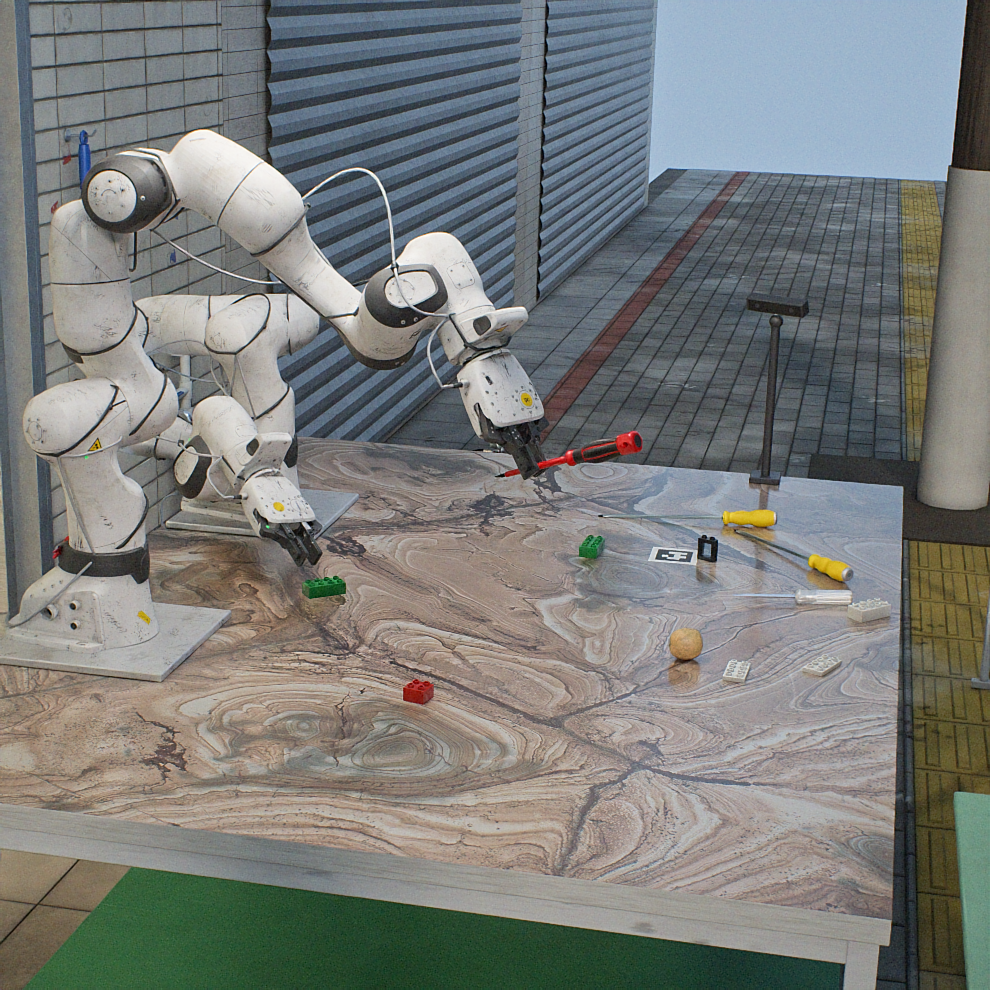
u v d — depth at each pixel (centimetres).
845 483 362.1
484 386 243.4
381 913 297.8
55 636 262.7
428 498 344.0
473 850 206.9
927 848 375.9
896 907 350.9
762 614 286.2
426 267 245.1
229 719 240.9
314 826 211.6
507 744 235.5
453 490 349.8
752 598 293.5
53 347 398.9
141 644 263.1
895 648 273.2
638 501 345.8
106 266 249.2
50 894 347.0
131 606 262.3
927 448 617.8
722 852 208.0
